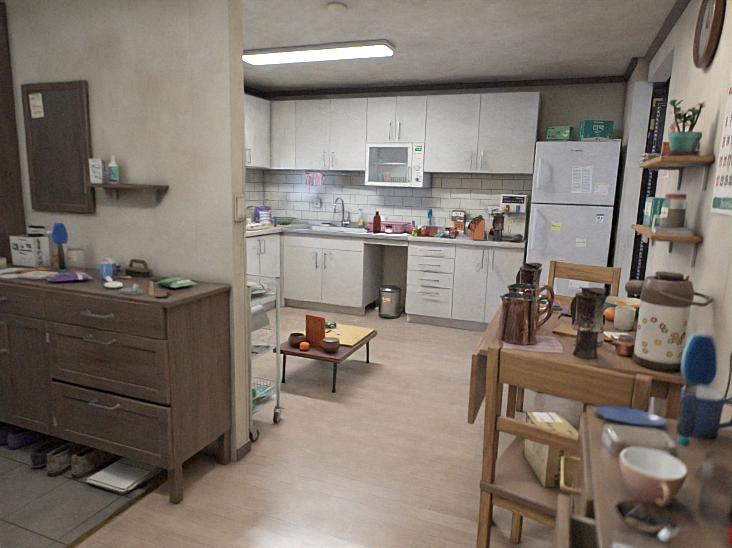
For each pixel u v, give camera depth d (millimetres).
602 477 928
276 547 1849
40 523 1941
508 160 4548
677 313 1647
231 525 1961
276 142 5375
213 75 2128
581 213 4053
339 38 3482
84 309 2052
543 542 1915
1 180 2552
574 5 2733
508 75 4479
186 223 2300
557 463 1496
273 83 5150
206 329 2142
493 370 1442
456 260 4618
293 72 4606
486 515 1543
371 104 4931
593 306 1756
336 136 5116
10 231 2617
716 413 1068
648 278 1707
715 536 777
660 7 2727
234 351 2313
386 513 2058
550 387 1363
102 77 2347
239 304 2315
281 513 2040
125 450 2093
